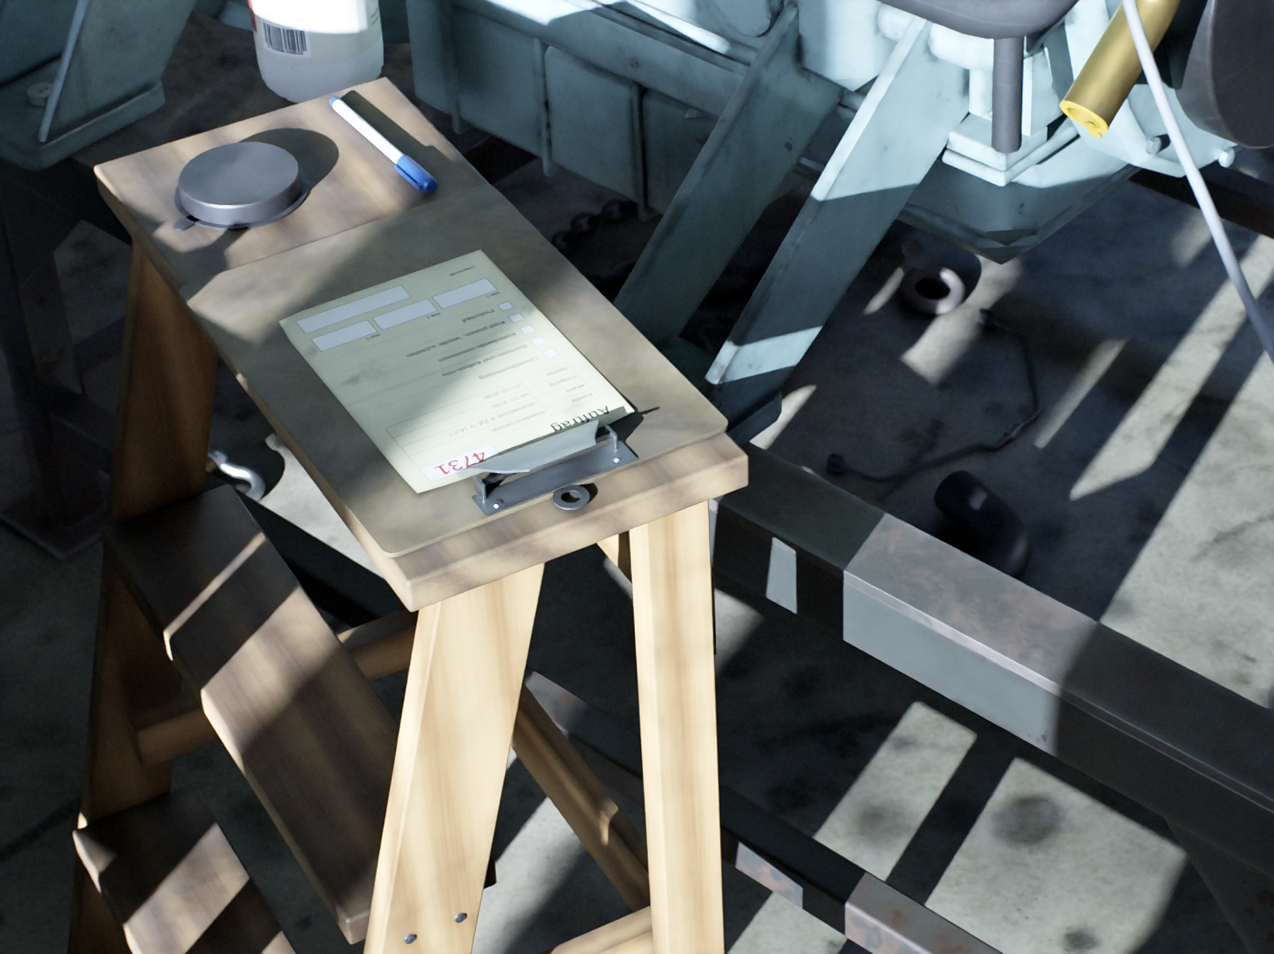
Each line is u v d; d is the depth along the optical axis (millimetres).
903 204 2169
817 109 2219
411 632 2258
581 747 2390
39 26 2545
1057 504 2844
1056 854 2472
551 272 1850
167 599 2048
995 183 2170
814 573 2036
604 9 2387
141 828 2262
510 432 1718
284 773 1903
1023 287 3139
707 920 1976
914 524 2829
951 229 2335
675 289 2173
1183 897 2427
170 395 2082
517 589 1679
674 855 1920
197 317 1829
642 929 1996
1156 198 3266
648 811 1911
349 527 1690
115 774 2257
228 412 3021
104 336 2844
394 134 1997
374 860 1837
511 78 2626
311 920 2448
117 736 2236
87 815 2272
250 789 2576
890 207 2157
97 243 3284
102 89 2490
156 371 2065
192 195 1917
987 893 2440
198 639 2012
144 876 2221
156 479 2118
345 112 2009
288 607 2035
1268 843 1841
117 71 2495
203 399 2099
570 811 2227
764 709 2630
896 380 3016
